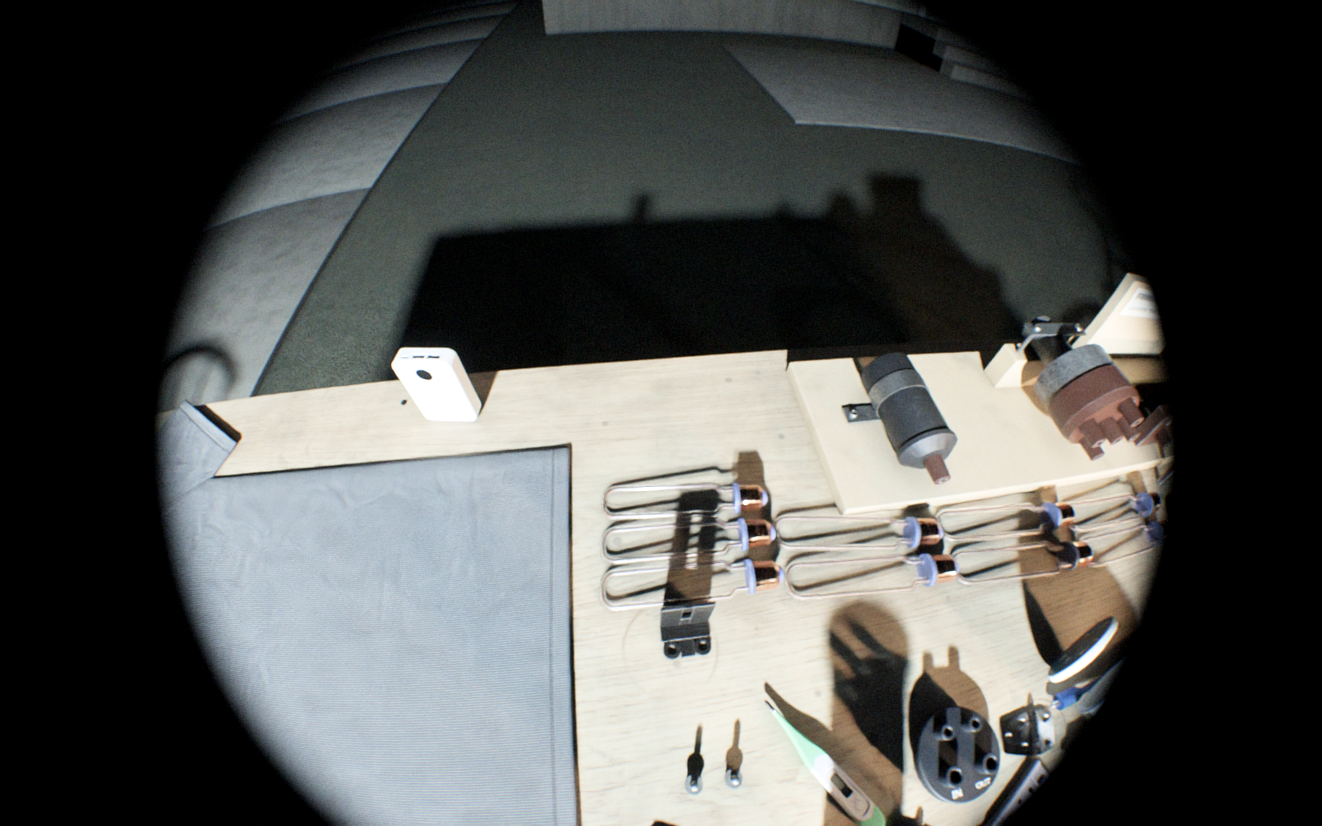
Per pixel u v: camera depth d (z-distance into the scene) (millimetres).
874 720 333
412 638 357
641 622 376
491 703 332
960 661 357
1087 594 387
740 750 321
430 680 339
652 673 353
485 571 393
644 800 301
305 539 402
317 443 472
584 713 335
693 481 456
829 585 397
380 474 446
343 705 322
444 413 481
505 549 406
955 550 417
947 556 386
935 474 404
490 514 425
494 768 305
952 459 456
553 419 498
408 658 347
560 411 505
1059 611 379
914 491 433
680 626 372
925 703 339
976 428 480
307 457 461
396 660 346
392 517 420
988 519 436
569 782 302
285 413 496
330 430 483
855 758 317
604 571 401
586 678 350
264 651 339
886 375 452
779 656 362
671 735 327
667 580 397
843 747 322
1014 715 329
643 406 512
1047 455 461
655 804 300
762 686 348
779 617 380
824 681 351
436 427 489
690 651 361
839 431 473
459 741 315
